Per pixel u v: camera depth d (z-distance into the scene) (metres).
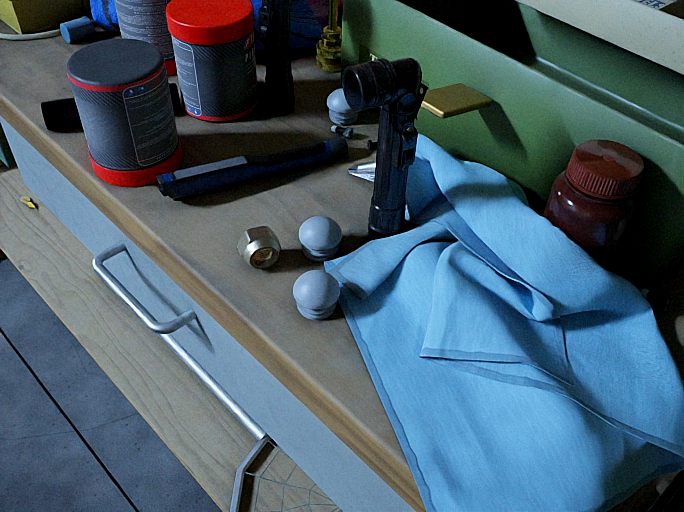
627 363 0.429
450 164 0.514
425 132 0.593
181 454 1.072
